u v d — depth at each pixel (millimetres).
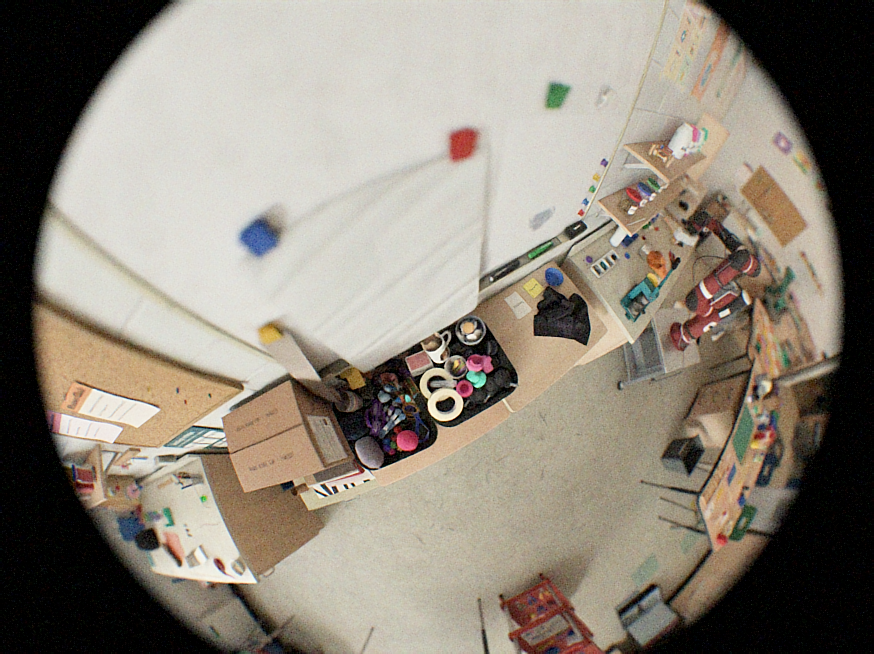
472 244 586
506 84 259
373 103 217
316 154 237
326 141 230
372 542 1137
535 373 921
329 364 726
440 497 1307
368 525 1205
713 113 669
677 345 1016
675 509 891
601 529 1016
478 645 557
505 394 859
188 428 490
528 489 1281
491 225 594
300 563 974
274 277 342
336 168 272
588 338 957
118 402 187
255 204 235
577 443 1383
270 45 92
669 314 1119
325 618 678
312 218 308
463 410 889
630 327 992
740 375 838
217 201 192
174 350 290
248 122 148
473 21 149
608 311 1074
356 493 817
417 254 510
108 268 100
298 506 1120
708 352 1477
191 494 546
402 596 888
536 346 968
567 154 482
